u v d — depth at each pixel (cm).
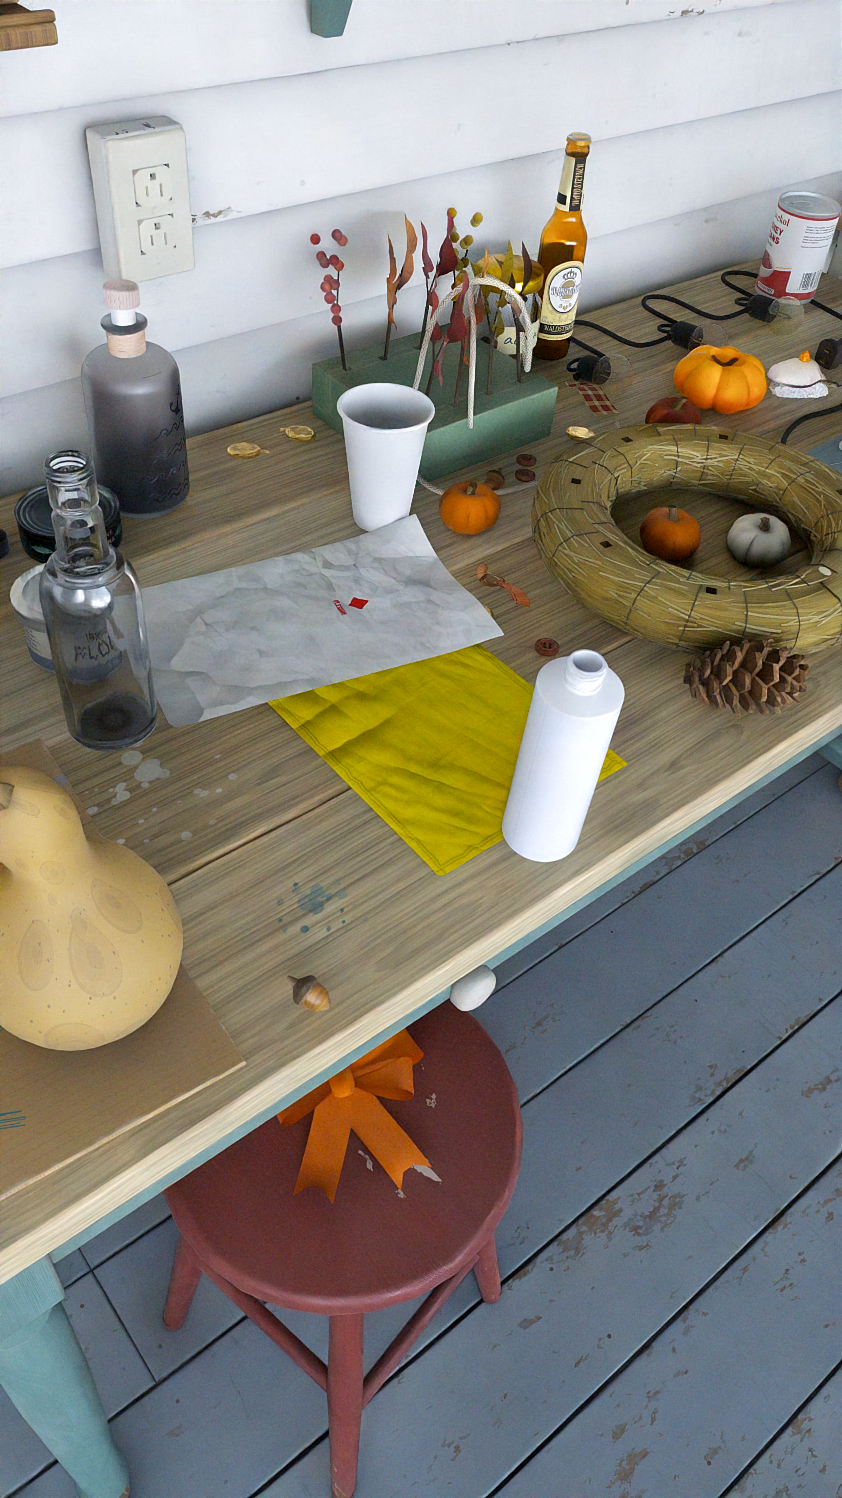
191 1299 118.7
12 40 75.7
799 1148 143.1
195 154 97.5
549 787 69.3
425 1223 87.9
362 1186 89.7
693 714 86.4
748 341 133.7
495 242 124.8
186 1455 115.0
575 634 92.4
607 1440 118.4
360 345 121.7
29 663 85.6
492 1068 97.8
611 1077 148.3
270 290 110.0
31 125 88.2
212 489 103.9
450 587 95.2
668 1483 116.0
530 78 115.6
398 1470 115.3
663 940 164.6
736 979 160.6
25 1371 76.0
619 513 105.5
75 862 55.8
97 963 57.8
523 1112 144.0
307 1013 65.8
